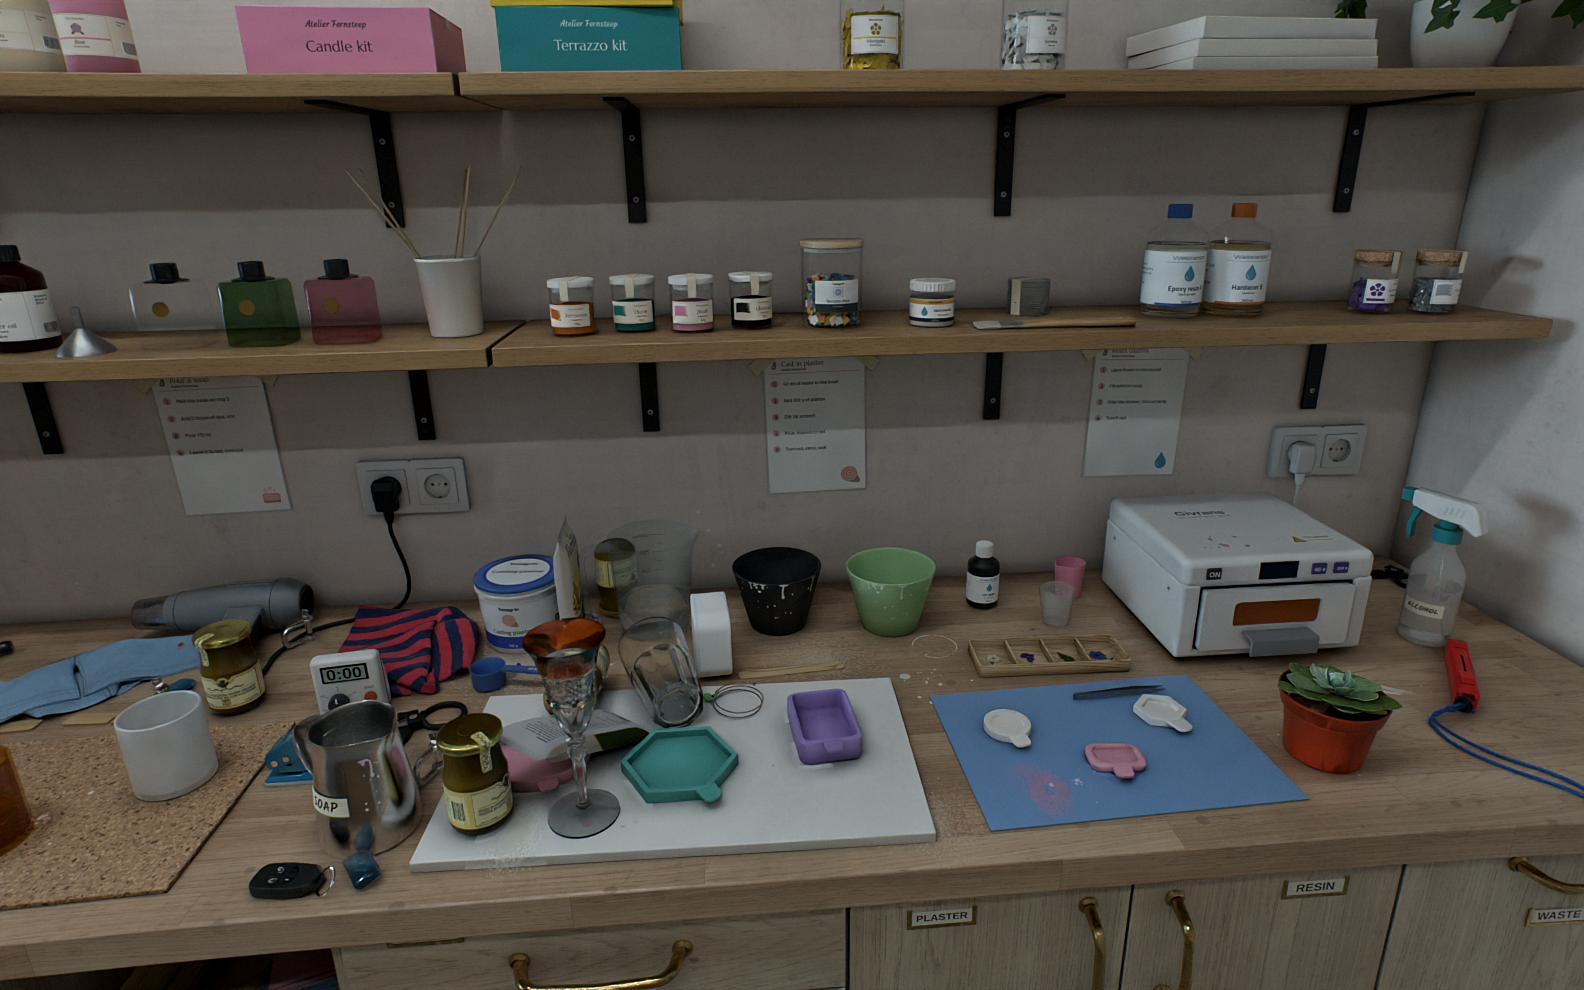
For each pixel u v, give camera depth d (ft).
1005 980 3.027
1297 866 2.807
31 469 4.075
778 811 2.877
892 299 4.178
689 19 3.730
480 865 2.694
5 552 4.185
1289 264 4.292
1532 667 3.725
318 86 3.042
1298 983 3.152
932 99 3.530
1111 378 4.390
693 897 2.638
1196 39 3.341
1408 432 4.632
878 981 2.978
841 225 4.052
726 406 4.270
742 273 3.686
